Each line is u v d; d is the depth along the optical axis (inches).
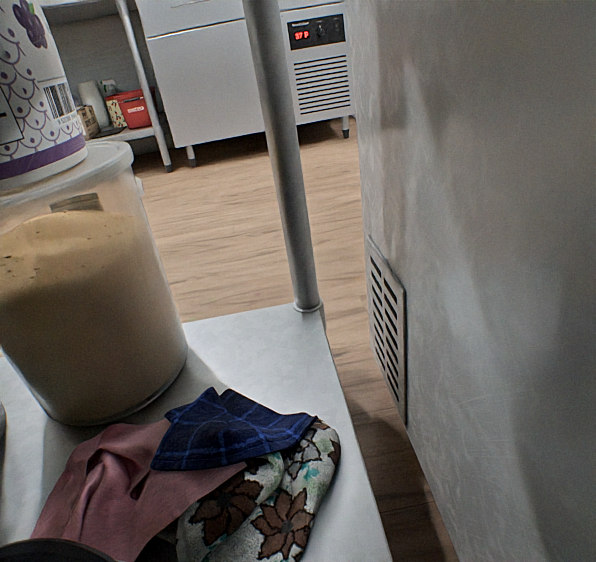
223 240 57.22
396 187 16.88
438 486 18.63
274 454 16.05
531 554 10.80
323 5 80.01
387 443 26.50
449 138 11.33
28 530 16.50
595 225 6.57
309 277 25.08
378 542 14.12
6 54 14.02
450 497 17.07
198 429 16.91
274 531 14.70
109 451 17.90
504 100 8.38
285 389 20.97
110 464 17.14
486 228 10.29
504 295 10.02
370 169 20.41
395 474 24.62
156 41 77.39
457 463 15.55
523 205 8.52
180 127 86.09
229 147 104.30
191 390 22.02
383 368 25.42
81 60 101.37
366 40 16.83
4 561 5.34
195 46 78.56
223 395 21.12
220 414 18.40
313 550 14.27
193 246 57.12
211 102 84.17
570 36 6.47
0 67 13.98
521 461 10.46
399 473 24.62
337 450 16.92
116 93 106.32
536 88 7.32
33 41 14.76
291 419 18.32
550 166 7.39
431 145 12.64
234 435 15.80
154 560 14.75
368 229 23.23
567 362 7.94
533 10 7.13
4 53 13.97
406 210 16.17
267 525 14.79
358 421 28.30
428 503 22.76
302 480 15.72
